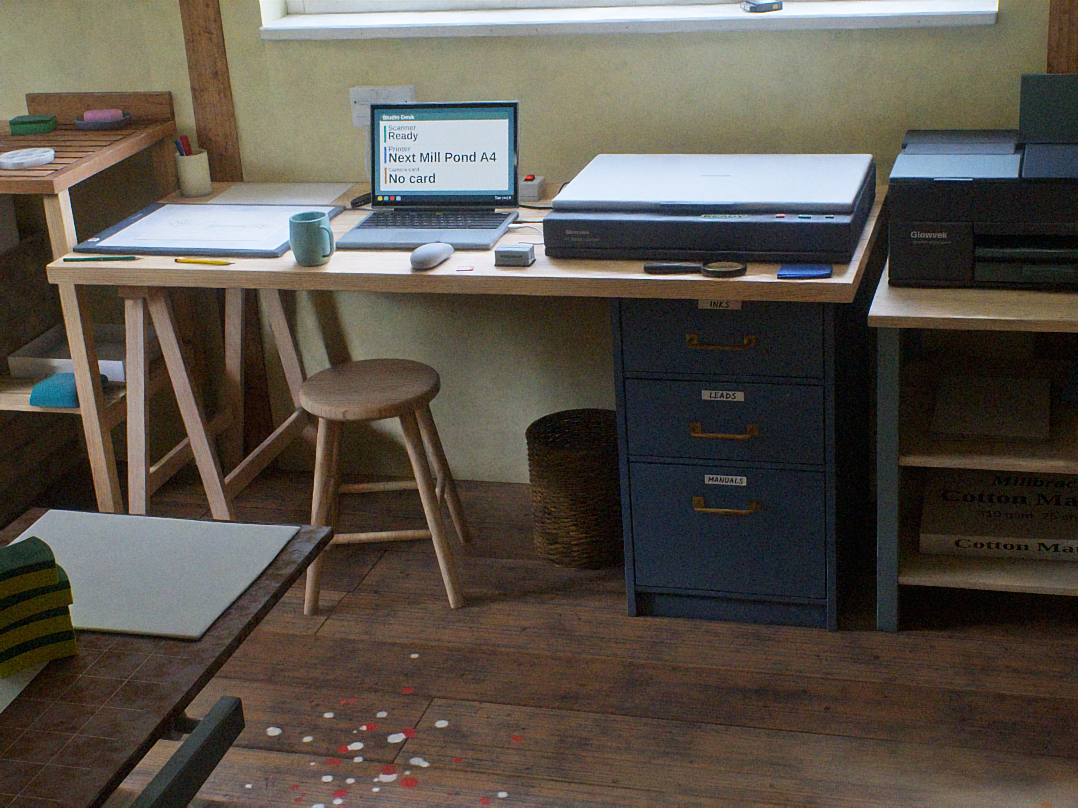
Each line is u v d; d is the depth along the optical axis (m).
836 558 3.373
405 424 3.553
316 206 3.791
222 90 4.021
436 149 3.653
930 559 3.429
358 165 4.004
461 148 3.639
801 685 3.258
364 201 3.781
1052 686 3.193
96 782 1.566
